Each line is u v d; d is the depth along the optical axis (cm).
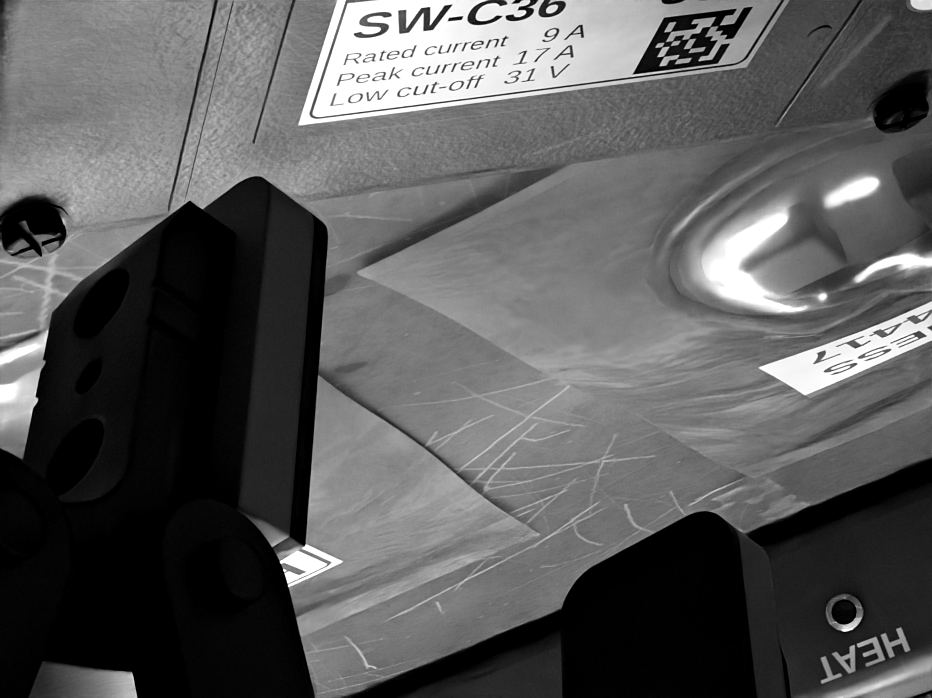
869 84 29.0
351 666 67.2
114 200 25.6
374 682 70.0
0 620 12.4
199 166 25.5
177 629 13.5
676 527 20.8
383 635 64.9
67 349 16.4
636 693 20.0
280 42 23.5
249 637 14.0
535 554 61.8
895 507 65.0
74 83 23.0
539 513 58.2
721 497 62.1
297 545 15.1
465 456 52.0
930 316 49.1
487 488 54.8
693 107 28.0
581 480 56.6
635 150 28.6
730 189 40.5
